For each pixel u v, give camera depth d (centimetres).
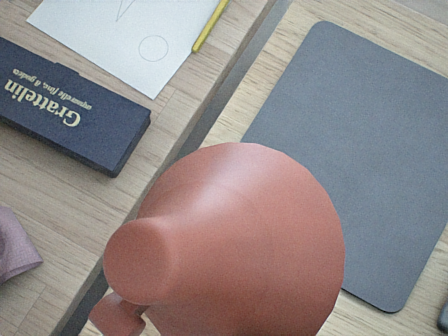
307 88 85.4
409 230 80.1
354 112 84.4
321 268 46.1
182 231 38.7
